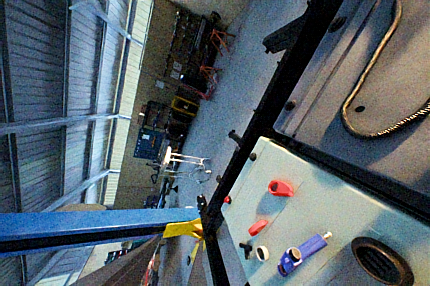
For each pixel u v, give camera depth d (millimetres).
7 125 2196
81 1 2433
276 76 620
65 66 2713
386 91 296
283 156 497
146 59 4254
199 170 2731
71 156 3721
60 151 3344
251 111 1647
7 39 1884
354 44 378
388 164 266
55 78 2677
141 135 5219
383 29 329
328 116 389
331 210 331
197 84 3093
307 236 362
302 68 641
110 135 5047
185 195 3333
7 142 2322
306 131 436
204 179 2465
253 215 551
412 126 253
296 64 617
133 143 5251
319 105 421
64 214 1124
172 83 4837
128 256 100
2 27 1825
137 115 4867
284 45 837
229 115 2201
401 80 281
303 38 571
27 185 2888
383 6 341
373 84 319
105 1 3076
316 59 480
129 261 96
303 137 440
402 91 275
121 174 5627
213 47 4547
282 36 769
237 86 2213
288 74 625
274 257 427
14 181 2573
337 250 303
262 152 606
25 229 949
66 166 3680
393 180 257
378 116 297
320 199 358
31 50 2203
